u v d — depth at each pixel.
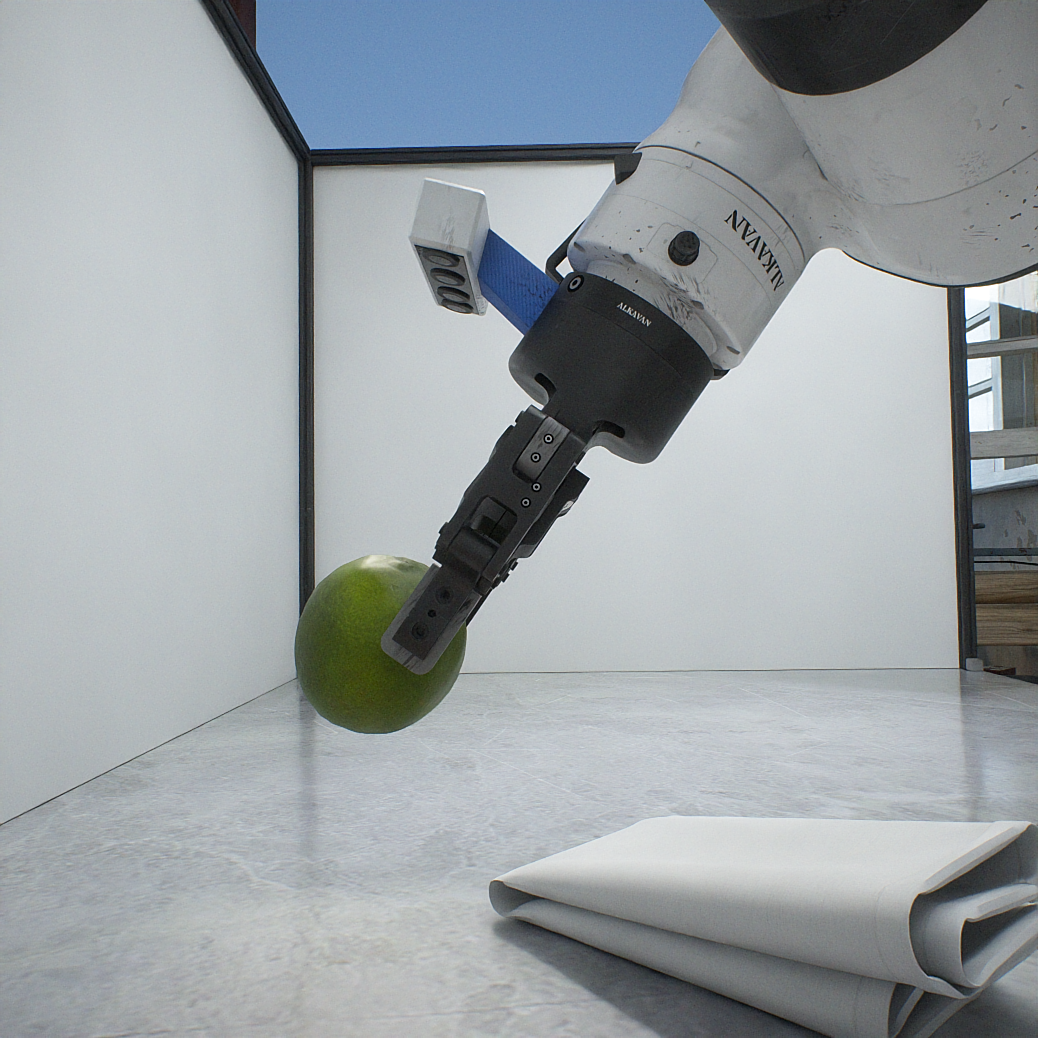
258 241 1.224
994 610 1.907
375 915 0.454
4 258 0.634
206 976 0.390
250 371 1.182
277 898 0.479
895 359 1.426
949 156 0.270
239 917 0.454
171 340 0.925
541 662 1.417
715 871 0.356
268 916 0.455
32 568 0.664
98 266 0.772
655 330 0.340
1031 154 0.269
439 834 0.587
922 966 0.292
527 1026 0.345
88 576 0.747
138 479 0.844
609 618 1.418
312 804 0.664
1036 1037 0.332
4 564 0.629
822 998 0.324
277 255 1.315
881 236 0.319
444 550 0.327
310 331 1.427
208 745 0.883
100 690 0.765
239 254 1.144
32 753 0.661
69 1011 0.361
